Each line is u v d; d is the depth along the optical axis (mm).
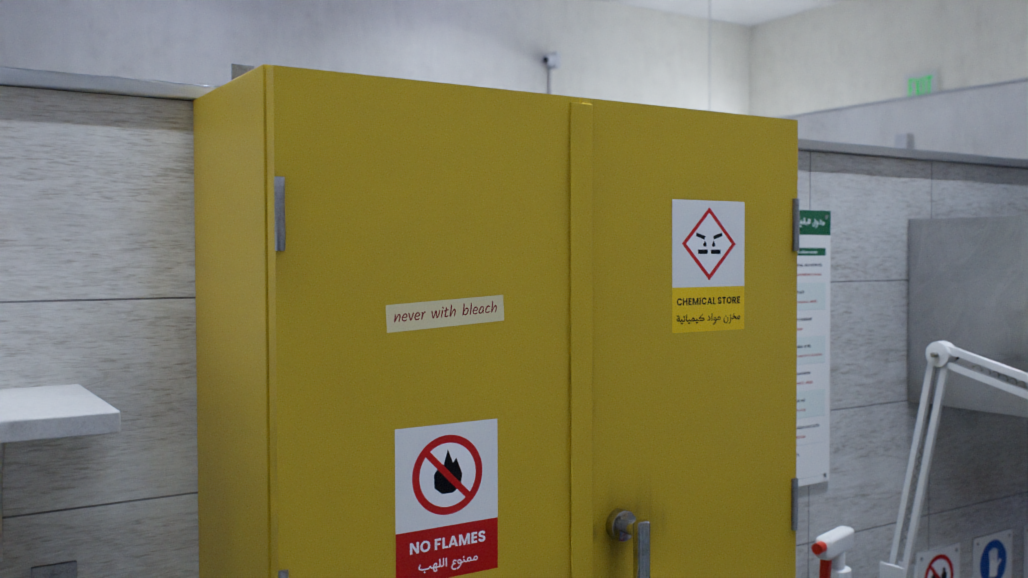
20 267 914
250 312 847
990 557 1763
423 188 868
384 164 847
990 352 1501
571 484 959
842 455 1545
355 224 834
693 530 1051
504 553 922
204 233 966
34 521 925
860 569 1575
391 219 852
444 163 879
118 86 950
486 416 908
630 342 998
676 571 1039
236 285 880
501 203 912
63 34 5503
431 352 876
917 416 1492
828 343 1517
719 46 8195
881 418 1595
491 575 915
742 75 8345
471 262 896
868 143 4957
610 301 983
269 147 804
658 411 1021
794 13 7936
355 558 841
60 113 930
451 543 890
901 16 7128
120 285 962
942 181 1669
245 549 872
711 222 1054
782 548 1126
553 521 952
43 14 5446
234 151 878
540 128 934
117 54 5658
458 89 885
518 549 930
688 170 1036
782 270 1116
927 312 1591
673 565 1036
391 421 856
